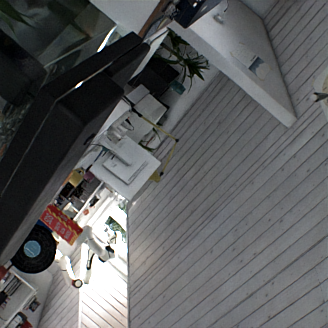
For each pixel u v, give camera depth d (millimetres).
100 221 6751
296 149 3729
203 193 4639
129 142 3734
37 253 3292
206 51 3864
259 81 3887
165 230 5017
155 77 5070
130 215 5836
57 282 7215
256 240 3777
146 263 5127
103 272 6741
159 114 4066
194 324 4086
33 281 7400
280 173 3797
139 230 5510
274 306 3382
